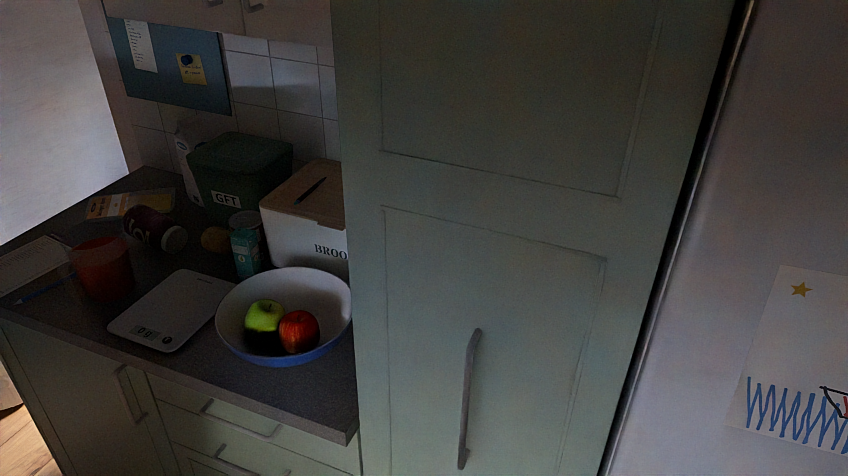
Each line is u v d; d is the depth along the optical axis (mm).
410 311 834
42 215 2789
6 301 1246
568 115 601
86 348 1182
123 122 1713
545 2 553
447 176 694
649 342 650
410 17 611
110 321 1201
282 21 953
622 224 641
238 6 970
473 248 734
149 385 1251
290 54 1368
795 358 561
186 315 1193
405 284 811
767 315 549
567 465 876
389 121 685
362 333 898
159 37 1481
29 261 1363
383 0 612
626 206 628
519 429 875
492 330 793
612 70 562
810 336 544
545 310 742
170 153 1694
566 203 653
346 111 701
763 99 458
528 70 593
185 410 1244
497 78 609
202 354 1129
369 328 886
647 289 670
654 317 676
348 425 998
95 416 1435
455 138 664
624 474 732
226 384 1068
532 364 798
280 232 1289
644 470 715
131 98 1639
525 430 871
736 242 525
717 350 589
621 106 576
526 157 643
